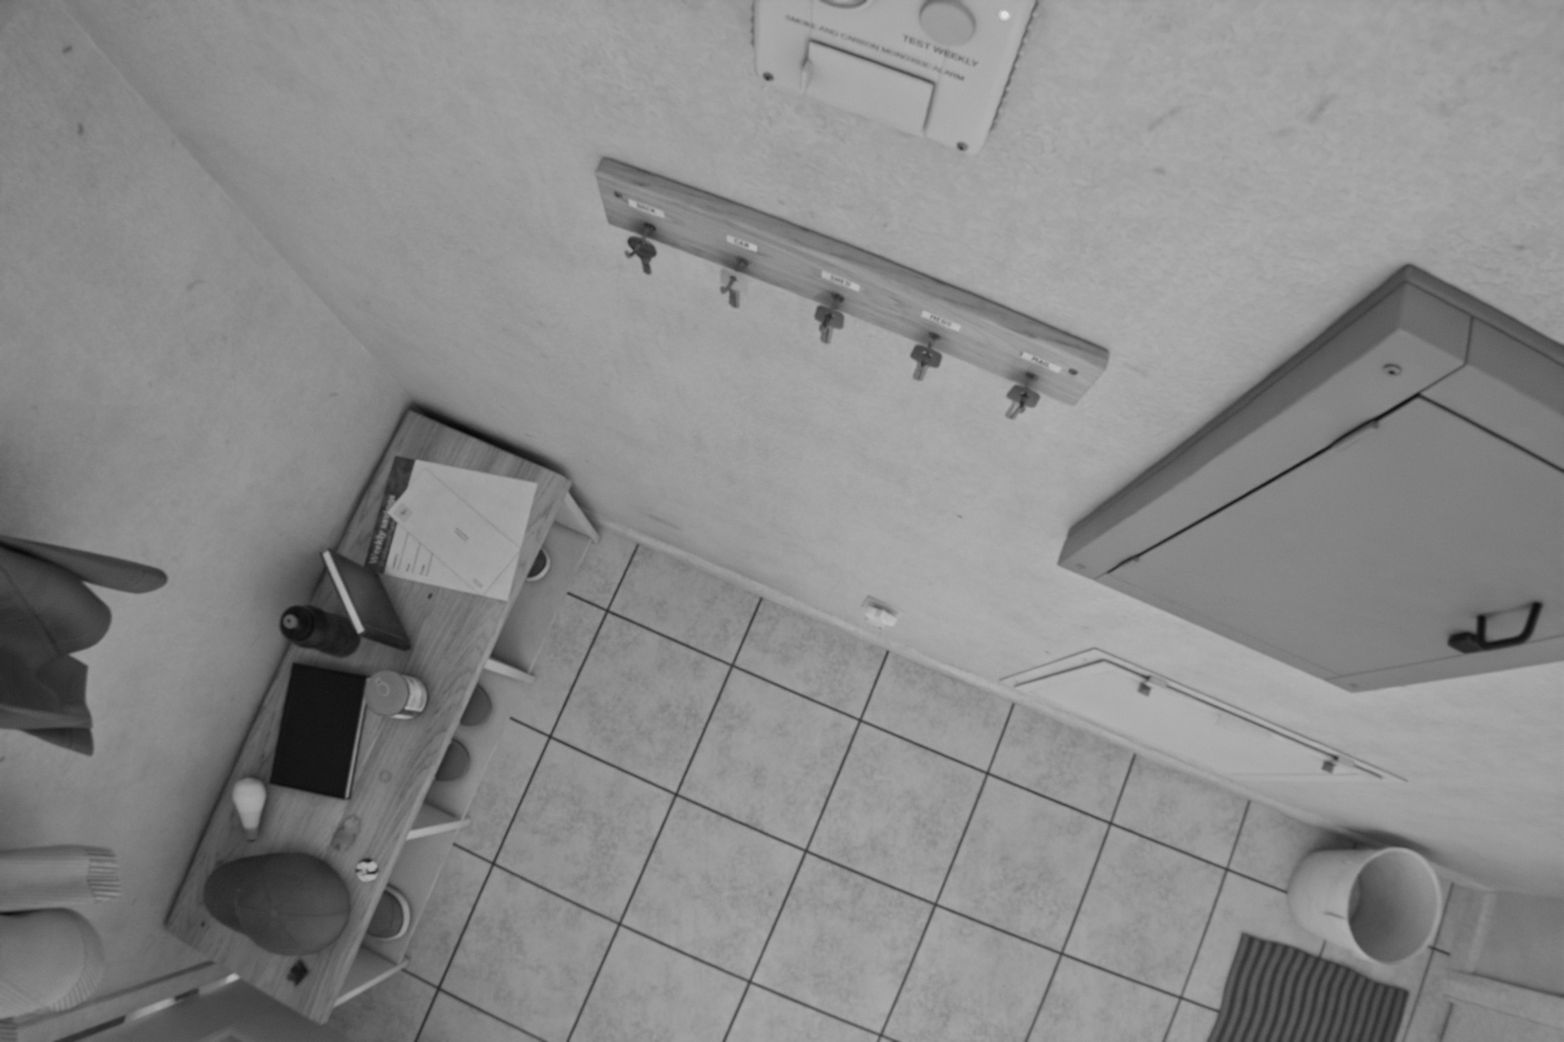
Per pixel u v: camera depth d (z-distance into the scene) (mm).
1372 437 488
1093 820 1962
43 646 859
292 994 1462
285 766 1529
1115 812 1968
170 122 895
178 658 1312
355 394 1533
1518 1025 1612
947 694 2029
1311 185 398
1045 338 613
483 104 643
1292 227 430
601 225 754
